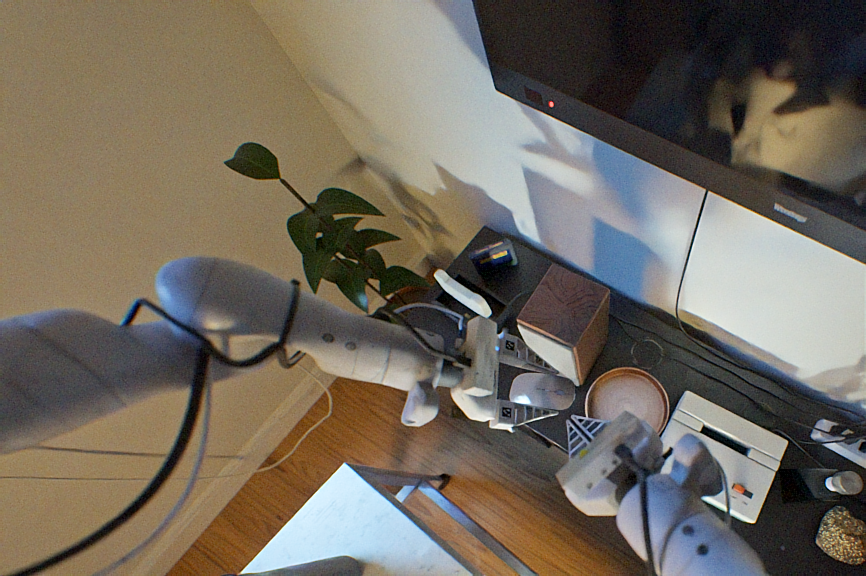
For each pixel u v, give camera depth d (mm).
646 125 392
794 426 769
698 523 248
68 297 706
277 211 930
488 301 833
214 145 771
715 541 234
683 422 712
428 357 362
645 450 327
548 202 742
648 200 595
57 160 618
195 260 250
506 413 439
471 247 889
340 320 315
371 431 1296
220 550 1188
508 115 602
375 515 733
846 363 672
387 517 732
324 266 795
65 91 592
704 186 418
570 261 895
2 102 552
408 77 652
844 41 258
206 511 1177
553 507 1226
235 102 765
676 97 351
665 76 341
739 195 404
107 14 588
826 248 498
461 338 426
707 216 559
